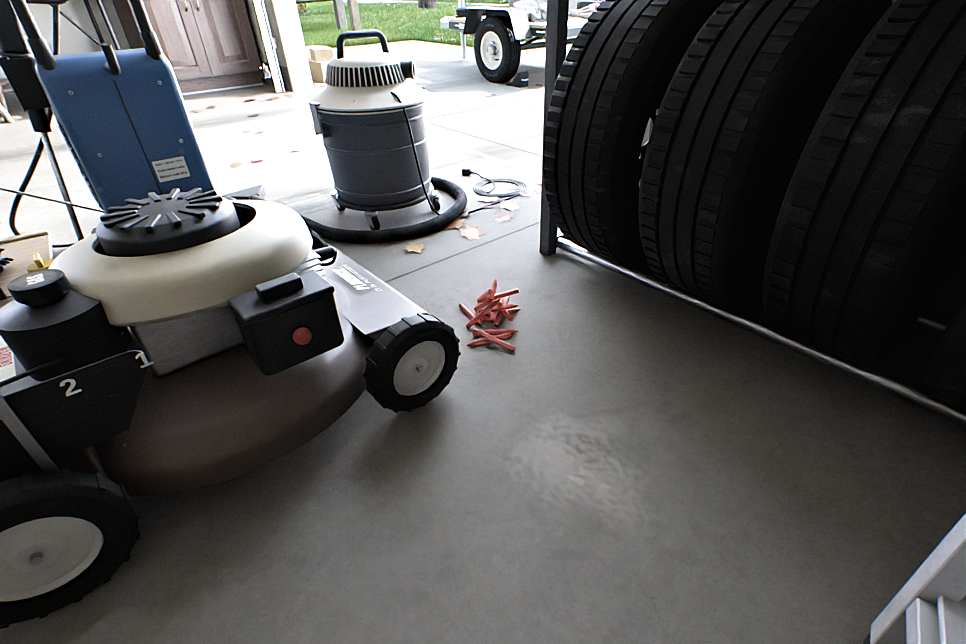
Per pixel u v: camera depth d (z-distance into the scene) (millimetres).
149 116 1176
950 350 707
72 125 1096
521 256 1422
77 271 694
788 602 631
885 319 753
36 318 632
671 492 768
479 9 3648
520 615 624
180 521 741
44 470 592
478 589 651
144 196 1236
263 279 766
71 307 652
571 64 1019
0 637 613
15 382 669
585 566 674
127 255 712
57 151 2399
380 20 8648
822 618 615
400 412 919
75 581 665
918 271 707
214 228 750
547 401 936
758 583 652
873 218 687
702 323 1136
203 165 1294
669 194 905
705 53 837
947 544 477
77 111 1091
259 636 609
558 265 1374
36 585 610
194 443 698
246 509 756
